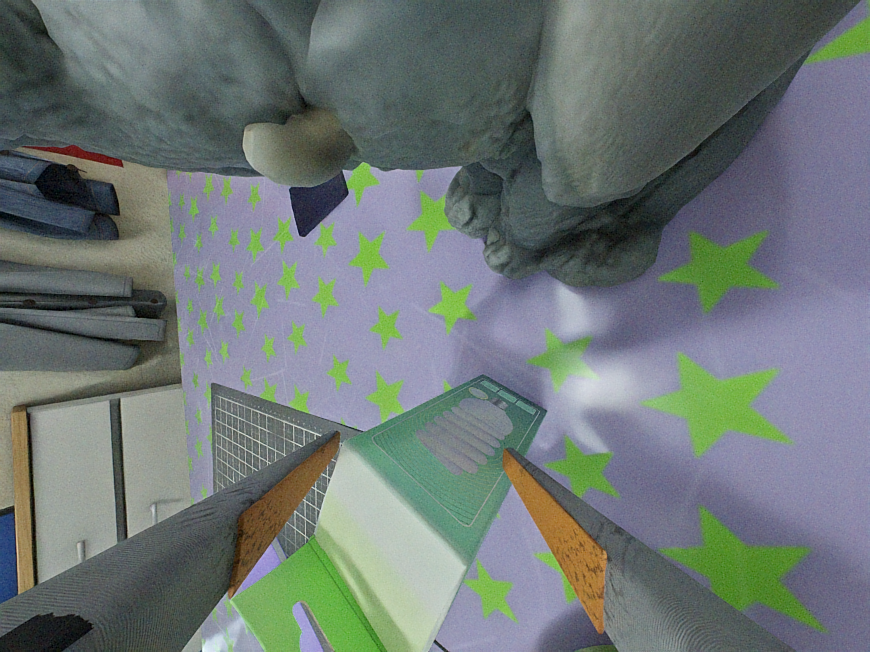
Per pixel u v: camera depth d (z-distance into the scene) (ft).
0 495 2.276
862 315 0.406
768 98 0.317
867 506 0.408
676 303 0.521
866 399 0.406
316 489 1.163
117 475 2.357
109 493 2.264
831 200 0.419
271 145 0.176
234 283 1.574
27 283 2.205
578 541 0.197
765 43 0.195
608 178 0.218
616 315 0.573
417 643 0.271
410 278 0.871
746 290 0.470
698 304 0.504
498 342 0.716
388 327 0.927
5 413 2.335
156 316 2.979
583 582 0.187
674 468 0.528
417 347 0.862
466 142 0.210
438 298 0.815
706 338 0.499
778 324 0.451
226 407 1.654
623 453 0.572
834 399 0.422
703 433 0.504
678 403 0.523
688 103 0.204
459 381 0.782
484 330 0.737
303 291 1.197
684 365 0.517
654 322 0.539
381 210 0.932
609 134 0.182
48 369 2.394
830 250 0.421
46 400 2.513
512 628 0.714
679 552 0.527
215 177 1.685
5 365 2.193
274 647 0.257
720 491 0.494
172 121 0.183
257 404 1.435
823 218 0.424
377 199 0.941
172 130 0.189
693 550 0.516
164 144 0.199
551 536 0.233
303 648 1.192
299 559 0.347
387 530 0.294
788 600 0.453
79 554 2.035
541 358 0.658
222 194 1.635
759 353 0.464
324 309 1.118
